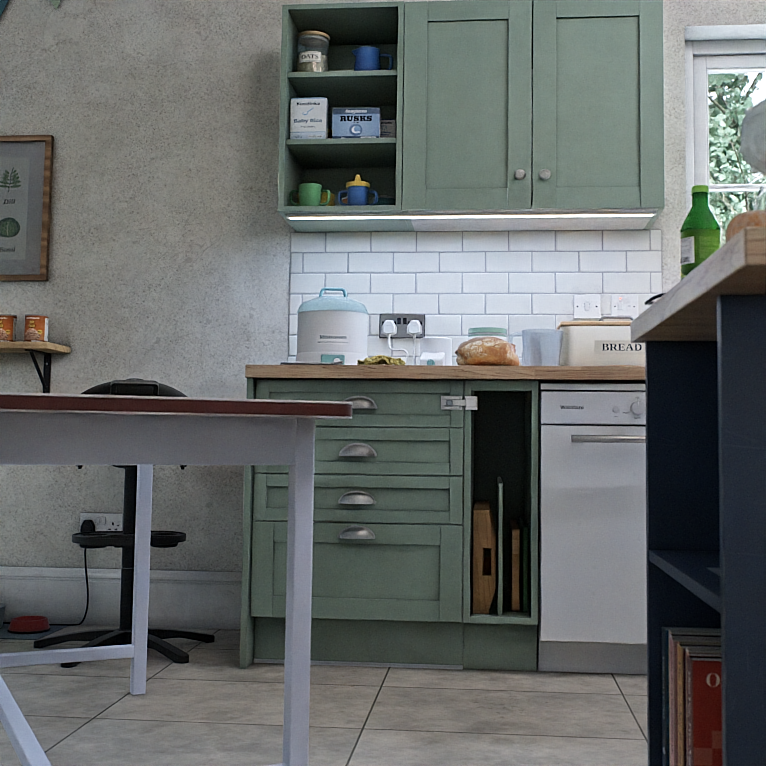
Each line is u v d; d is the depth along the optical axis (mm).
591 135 3197
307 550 1682
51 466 3610
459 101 3245
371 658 2941
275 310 3579
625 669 2879
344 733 2268
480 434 3455
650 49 3193
